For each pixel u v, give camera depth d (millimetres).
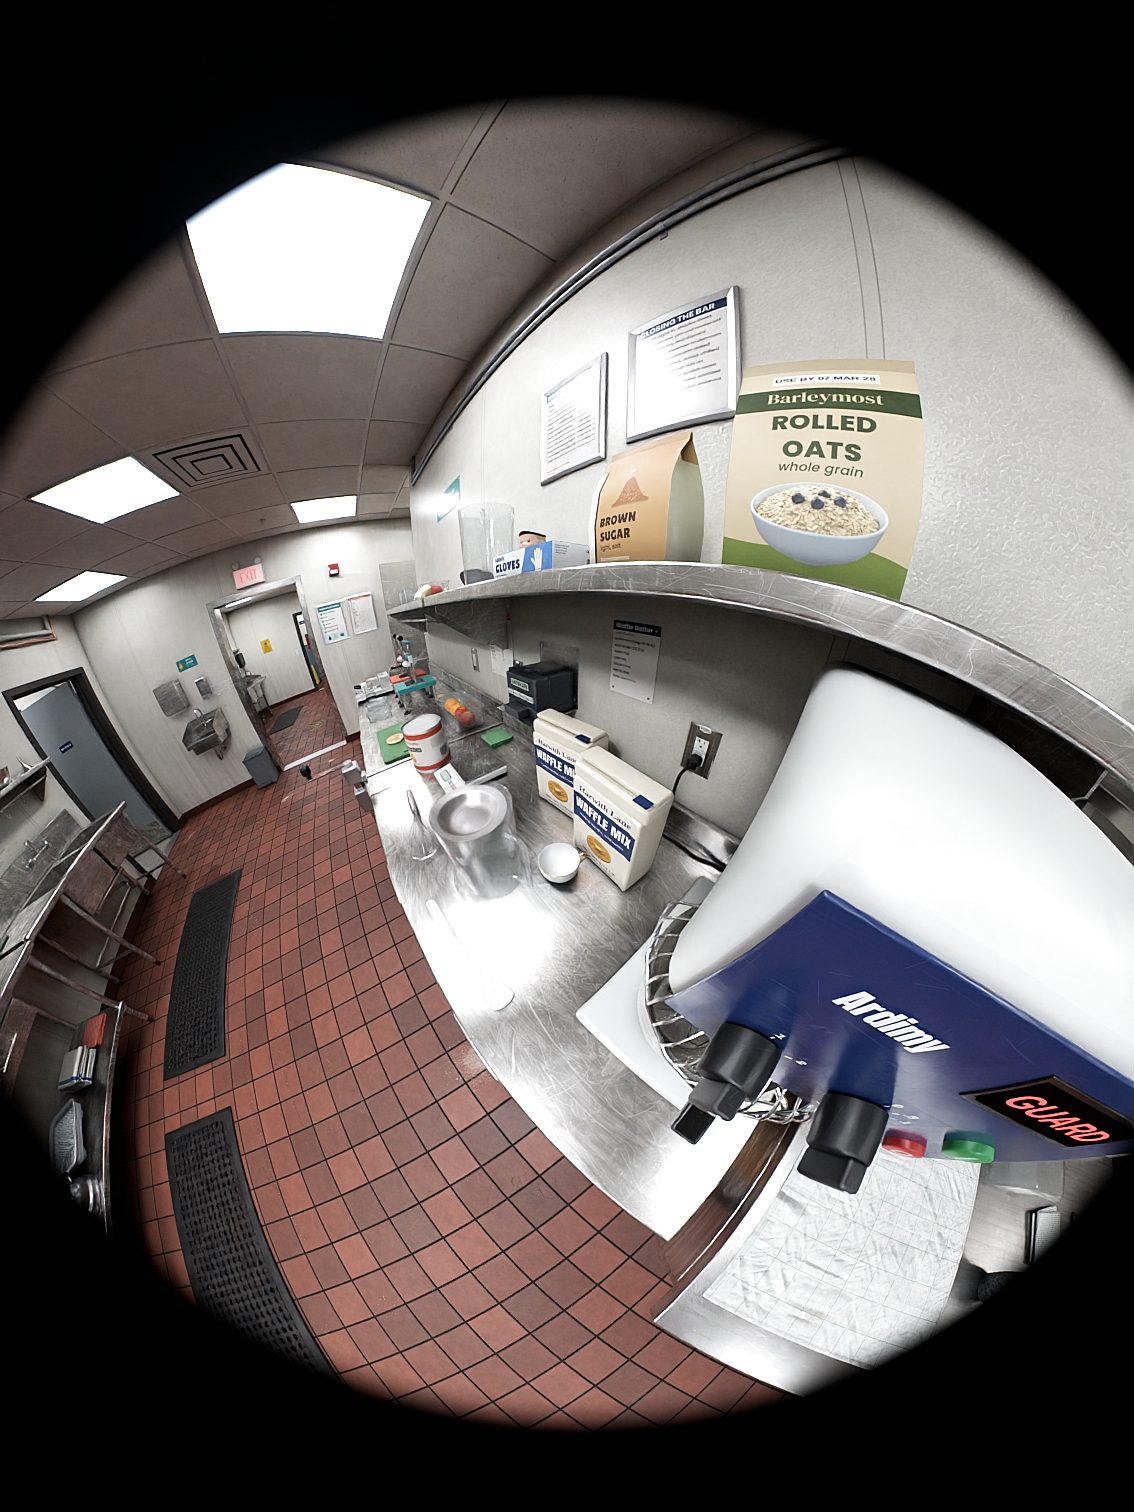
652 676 605
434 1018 826
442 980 386
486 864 629
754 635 403
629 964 407
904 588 192
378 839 1672
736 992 62
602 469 426
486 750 993
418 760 897
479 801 809
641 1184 119
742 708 478
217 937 692
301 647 4382
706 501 338
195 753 1214
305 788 2056
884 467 82
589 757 533
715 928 79
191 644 1006
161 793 999
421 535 1338
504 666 1102
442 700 1553
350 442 645
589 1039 324
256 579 1286
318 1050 527
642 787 459
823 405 81
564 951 463
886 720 62
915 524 91
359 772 764
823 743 68
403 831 691
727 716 509
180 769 1197
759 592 162
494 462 623
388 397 450
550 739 681
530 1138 462
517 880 598
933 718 74
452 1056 701
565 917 526
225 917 819
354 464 862
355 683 2649
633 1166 145
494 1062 279
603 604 617
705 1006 79
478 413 539
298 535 1406
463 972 407
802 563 187
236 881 1050
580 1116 215
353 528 1781
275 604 3473
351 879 1360
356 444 683
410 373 362
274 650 3893
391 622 2419
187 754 1246
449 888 561
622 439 356
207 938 647
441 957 424
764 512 184
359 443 686
